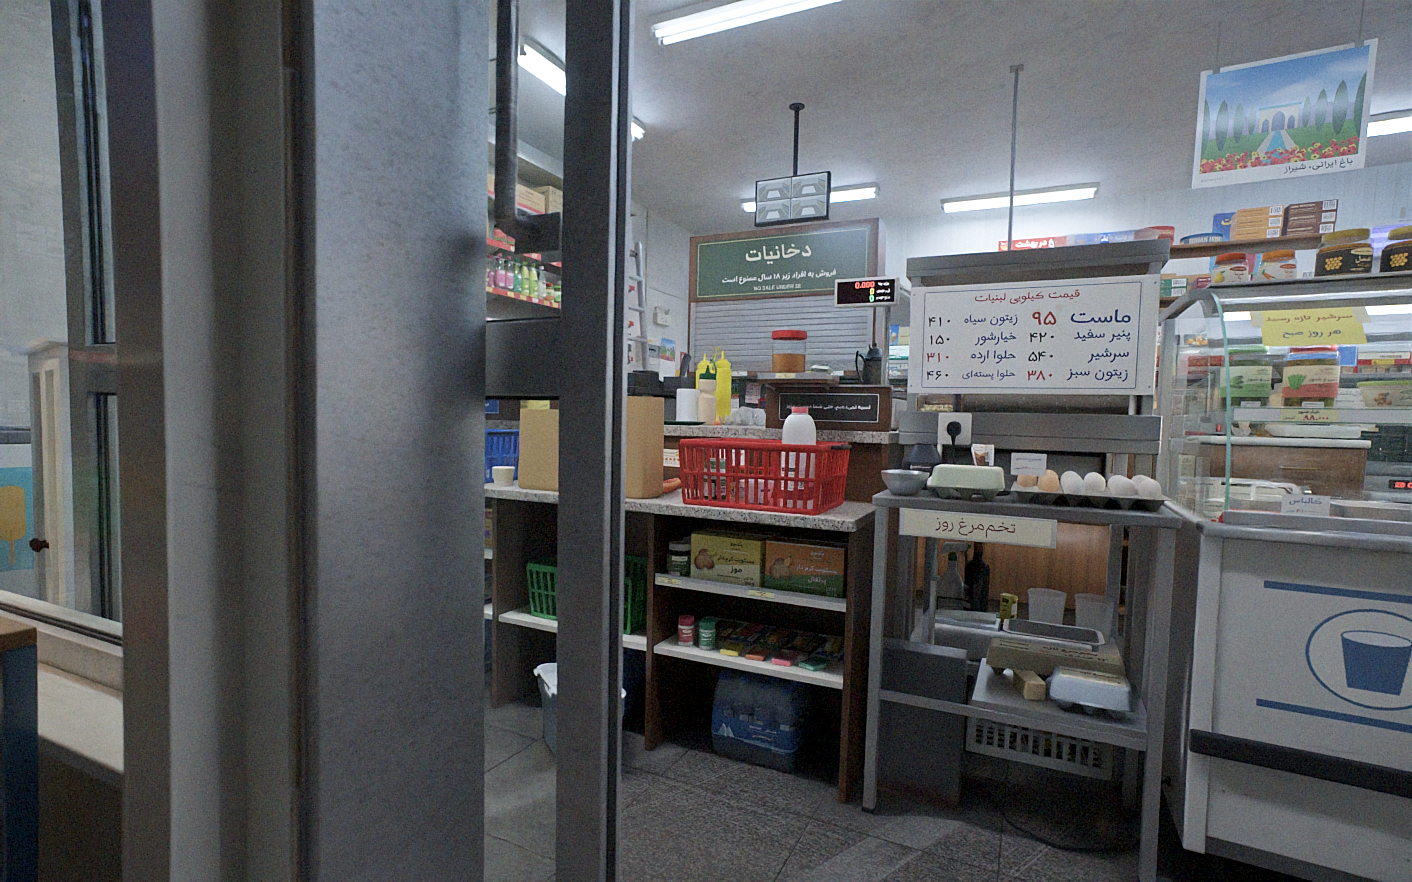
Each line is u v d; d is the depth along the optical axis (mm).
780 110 4355
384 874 645
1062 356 1728
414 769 671
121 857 716
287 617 575
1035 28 3376
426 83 646
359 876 620
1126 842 1527
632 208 6298
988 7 3213
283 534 570
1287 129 3206
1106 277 1679
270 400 571
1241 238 3119
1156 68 3732
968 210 6313
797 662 1784
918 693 1677
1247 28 3362
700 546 1840
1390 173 5053
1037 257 1748
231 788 598
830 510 1750
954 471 1517
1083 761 1859
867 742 1613
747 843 1492
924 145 4848
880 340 3984
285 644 575
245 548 595
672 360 7109
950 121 4445
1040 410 1833
